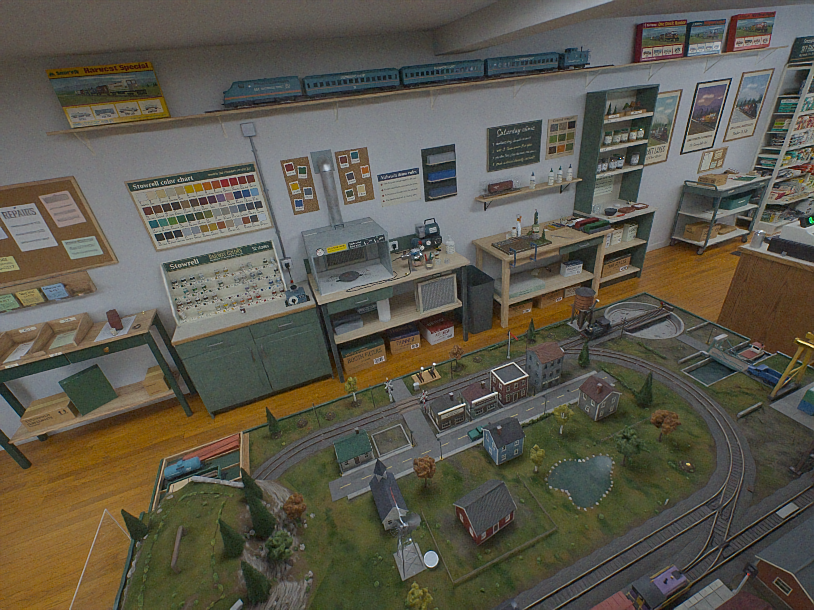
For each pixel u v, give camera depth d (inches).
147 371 121.90
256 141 110.07
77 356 104.04
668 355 77.40
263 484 55.79
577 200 162.18
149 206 106.65
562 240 142.31
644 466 56.29
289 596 44.12
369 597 45.44
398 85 111.93
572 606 42.37
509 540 49.41
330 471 61.56
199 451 67.14
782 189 198.66
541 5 73.93
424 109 124.07
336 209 121.50
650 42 140.77
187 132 103.05
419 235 133.83
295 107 110.08
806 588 37.13
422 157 130.27
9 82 86.67
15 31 63.44
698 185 177.88
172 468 61.14
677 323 88.34
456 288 134.61
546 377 70.84
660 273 175.37
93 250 106.10
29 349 103.62
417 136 127.00
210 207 112.49
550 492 54.53
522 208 155.91
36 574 84.47
